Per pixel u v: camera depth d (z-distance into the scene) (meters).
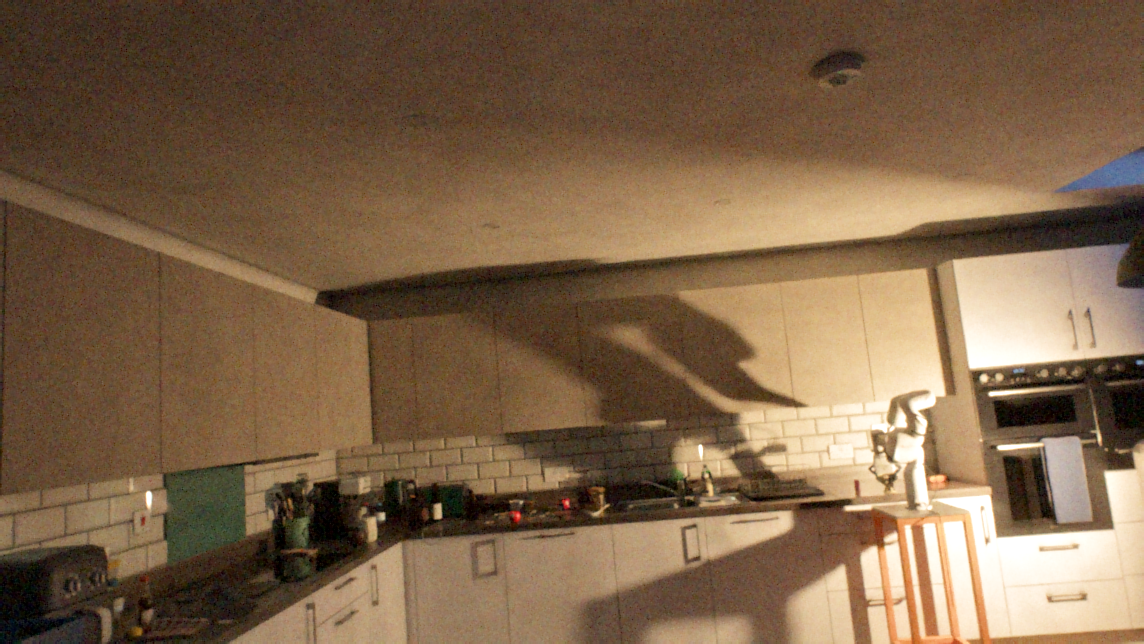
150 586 2.748
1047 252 3.894
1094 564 3.684
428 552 3.928
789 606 3.763
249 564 3.314
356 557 3.279
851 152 2.801
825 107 2.335
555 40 1.773
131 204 2.688
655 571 3.832
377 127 2.193
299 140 2.239
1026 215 4.174
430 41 1.728
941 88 2.264
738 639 3.760
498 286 4.702
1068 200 3.895
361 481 3.952
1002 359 3.841
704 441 4.479
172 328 2.435
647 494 4.453
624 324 4.221
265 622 2.455
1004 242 4.508
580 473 4.508
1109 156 3.148
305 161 2.414
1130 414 3.792
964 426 3.968
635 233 3.800
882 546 3.668
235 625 2.246
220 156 2.311
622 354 4.200
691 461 4.474
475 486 4.544
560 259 4.279
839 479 4.384
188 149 2.235
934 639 3.596
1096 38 2.012
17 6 1.460
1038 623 3.668
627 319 4.223
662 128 2.394
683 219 3.597
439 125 2.217
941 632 3.695
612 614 3.820
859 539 3.779
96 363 2.068
